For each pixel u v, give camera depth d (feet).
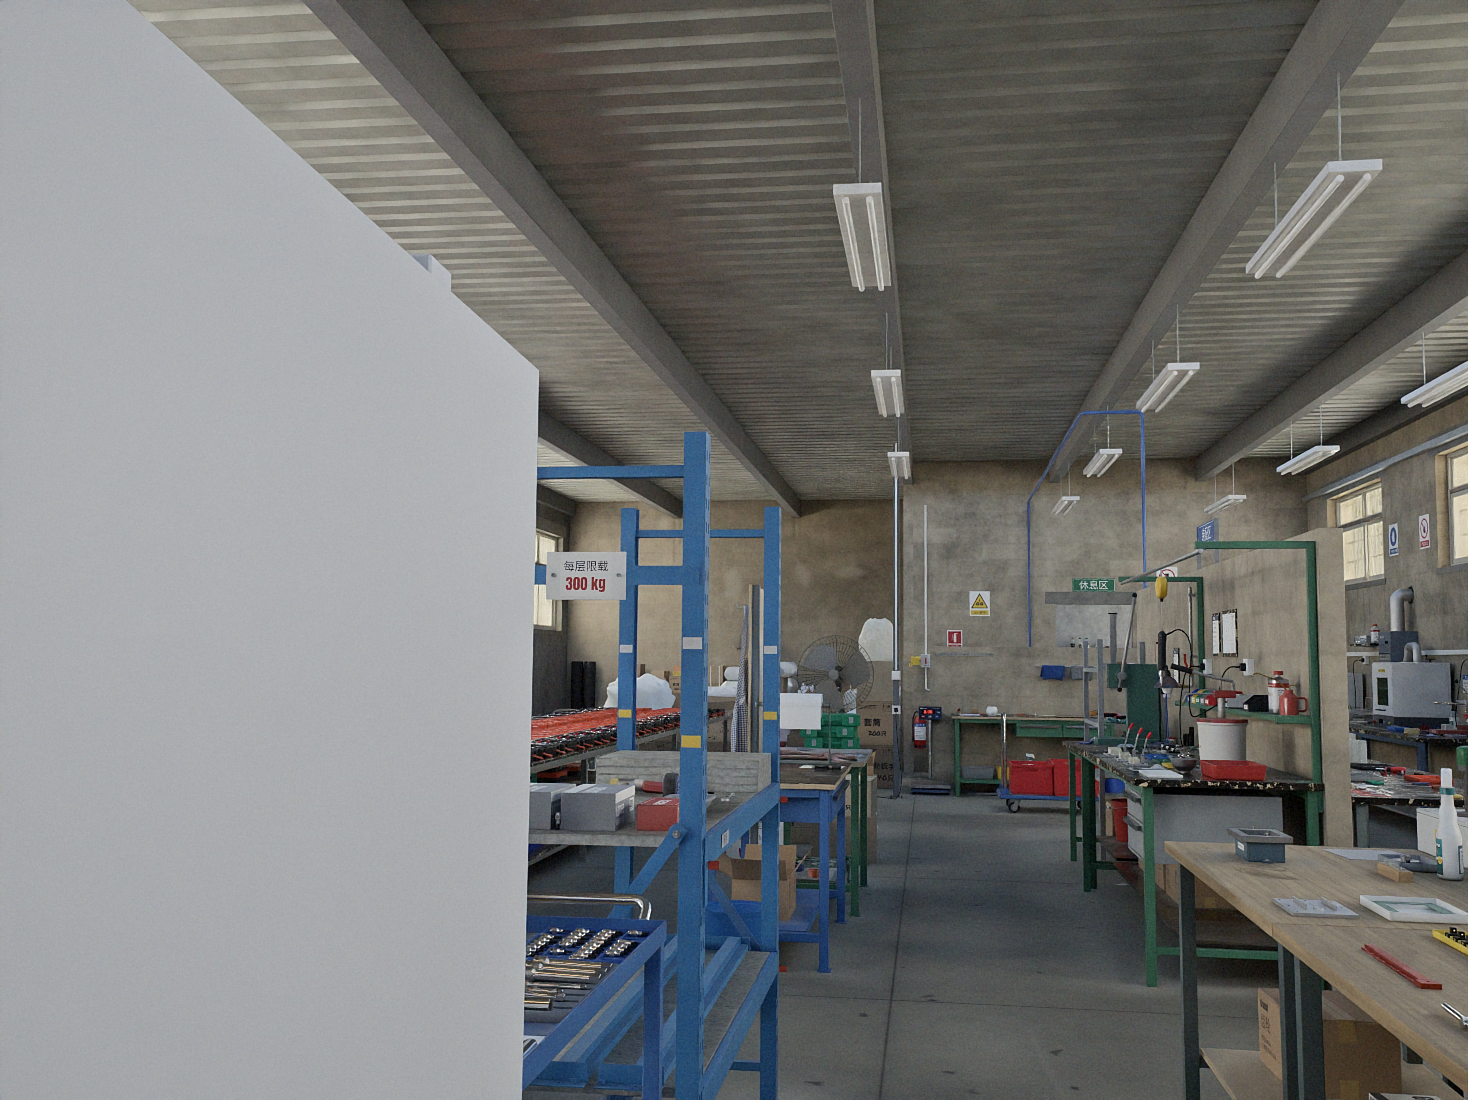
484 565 2.606
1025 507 52.973
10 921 1.174
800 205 23.662
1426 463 39.245
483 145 19.410
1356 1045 11.321
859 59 15.921
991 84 18.696
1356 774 20.710
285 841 1.719
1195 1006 12.659
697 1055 8.685
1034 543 52.807
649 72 18.401
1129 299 29.591
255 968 1.638
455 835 2.427
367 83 18.924
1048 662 45.375
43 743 1.217
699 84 18.932
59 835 1.242
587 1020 6.009
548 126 20.289
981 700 45.579
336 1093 1.891
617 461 53.655
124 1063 1.354
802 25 17.015
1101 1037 15.597
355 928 1.955
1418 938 8.559
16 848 1.181
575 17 17.056
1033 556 52.770
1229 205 21.112
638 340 29.907
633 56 17.924
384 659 2.067
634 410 43.161
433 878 2.305
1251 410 42.336
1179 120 20.020
